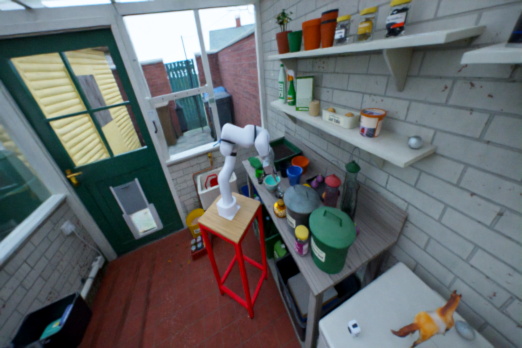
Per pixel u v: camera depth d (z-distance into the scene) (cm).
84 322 107.6
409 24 64.1
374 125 73.4
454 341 56.9
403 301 67.2
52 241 148.3
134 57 152.1
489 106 50.5
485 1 47.3
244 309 150.6
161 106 445.3
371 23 68.5
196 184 218.7
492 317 59.6
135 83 157.9
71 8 127.9
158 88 493.0
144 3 141.9
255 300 144.3
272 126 212.3
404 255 85.2
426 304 65.4
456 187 61.3
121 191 190.4
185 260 197.2
